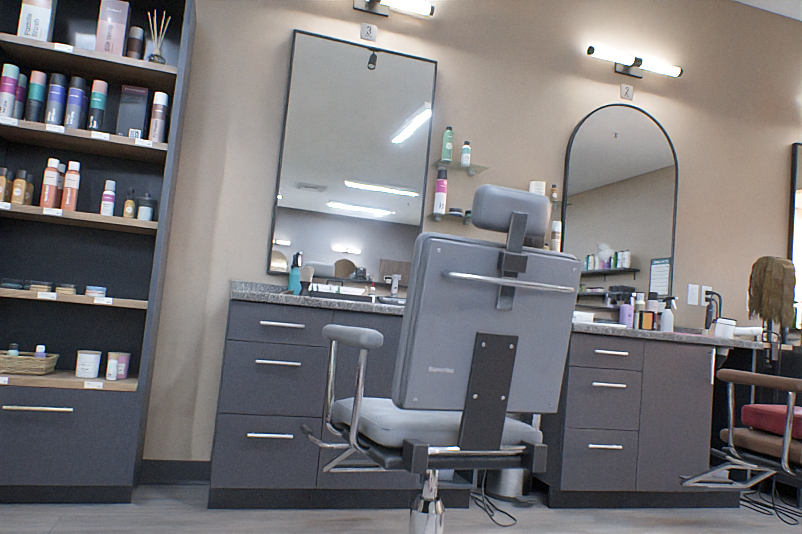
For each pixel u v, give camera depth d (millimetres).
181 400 2589
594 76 3287
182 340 2602
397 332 2470
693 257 3422
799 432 2012
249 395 2286
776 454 2046
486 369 1455
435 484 1681
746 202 3555
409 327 1405
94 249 2508
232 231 2686
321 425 2361
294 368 2341
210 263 2652
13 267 2418
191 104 2661
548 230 3156
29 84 2467
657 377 2832
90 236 2506
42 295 2194
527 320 1491
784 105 3679
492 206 1414
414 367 1390
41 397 2152
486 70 3096
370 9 2909
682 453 2852
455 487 2533
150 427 2548
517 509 2656
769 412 2145
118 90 2565
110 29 2373
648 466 2793
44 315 2442
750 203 3563
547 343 1522
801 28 3752
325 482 2354
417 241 1400
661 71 3332
